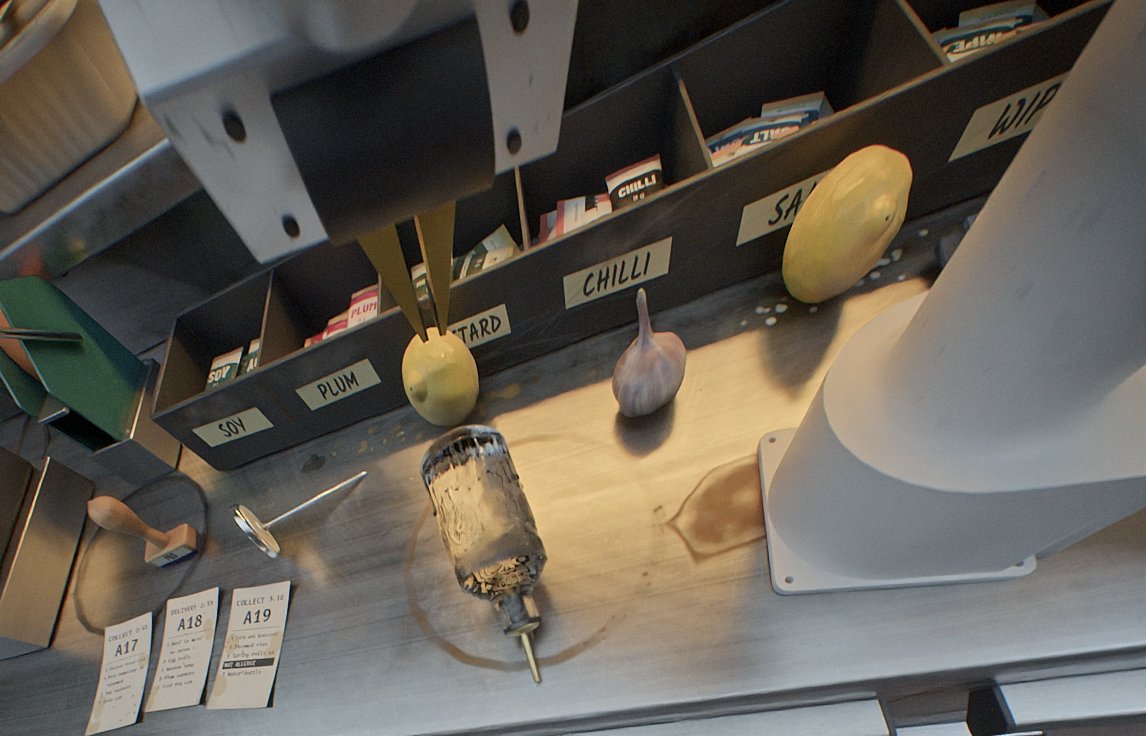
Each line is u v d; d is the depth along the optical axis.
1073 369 0.124
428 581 0.310
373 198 0.127
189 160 0.115
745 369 0.278
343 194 0.123
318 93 0.108
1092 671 0.232
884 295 0.263
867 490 0.172
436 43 0.107
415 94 0.111
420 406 0.303
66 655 0.424
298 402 0.357
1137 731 0.817
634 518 0.273
